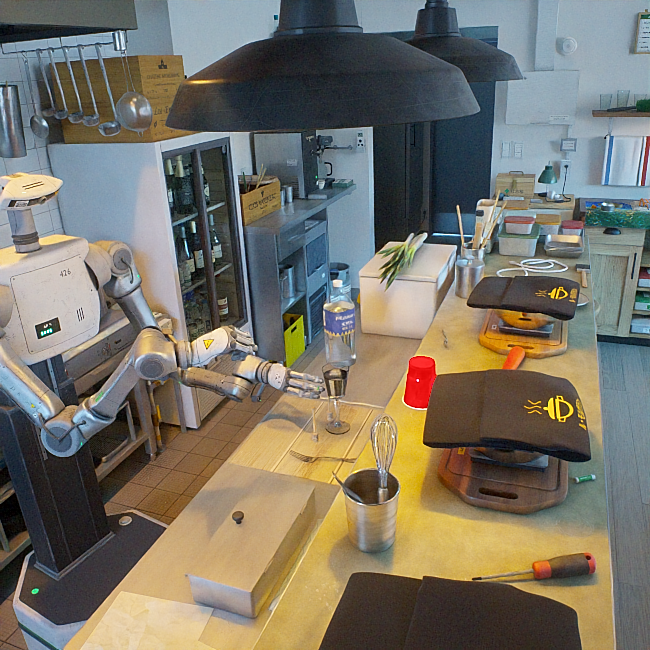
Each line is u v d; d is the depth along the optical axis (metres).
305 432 1.751
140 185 2.748
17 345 1.528
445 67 0.519
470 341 1.805
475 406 1.199
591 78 3.777
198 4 3.374
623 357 3.820
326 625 0.902
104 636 1.128
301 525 1.340
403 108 0.475
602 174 3.912
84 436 1.444
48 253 1.545
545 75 3.774
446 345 1.749
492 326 1.849
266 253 3.503
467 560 1.009
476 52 0.970
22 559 2.412
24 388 1.417
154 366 1.301
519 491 1.136
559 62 3.806
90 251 1.676
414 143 5.772
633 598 2.104
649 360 3.765
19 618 1.895
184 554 1.323
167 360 1.308
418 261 2.372
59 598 1.897
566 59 3.786
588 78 3.783
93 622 1.160
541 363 1.654
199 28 3.410
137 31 3.239
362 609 0.755
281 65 0.483
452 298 2.139
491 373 1.305
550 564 0.958
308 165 4.082
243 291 3.562
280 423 1.802
